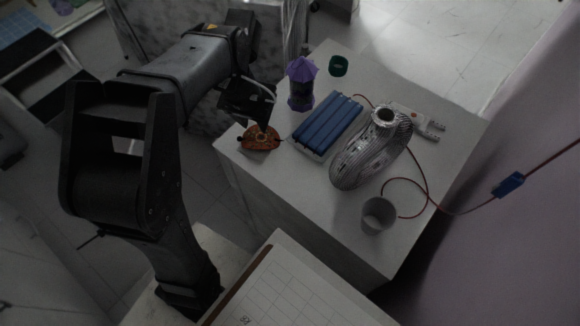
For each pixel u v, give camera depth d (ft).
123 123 0.924
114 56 6.951
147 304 1.929
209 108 4.981
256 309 1.429
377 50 6.924
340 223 2.198
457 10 7.526
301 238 2.804
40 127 6.061
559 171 1.220
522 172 1.619
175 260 1.234
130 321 1.886
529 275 0.944
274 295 1.456
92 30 7.371
